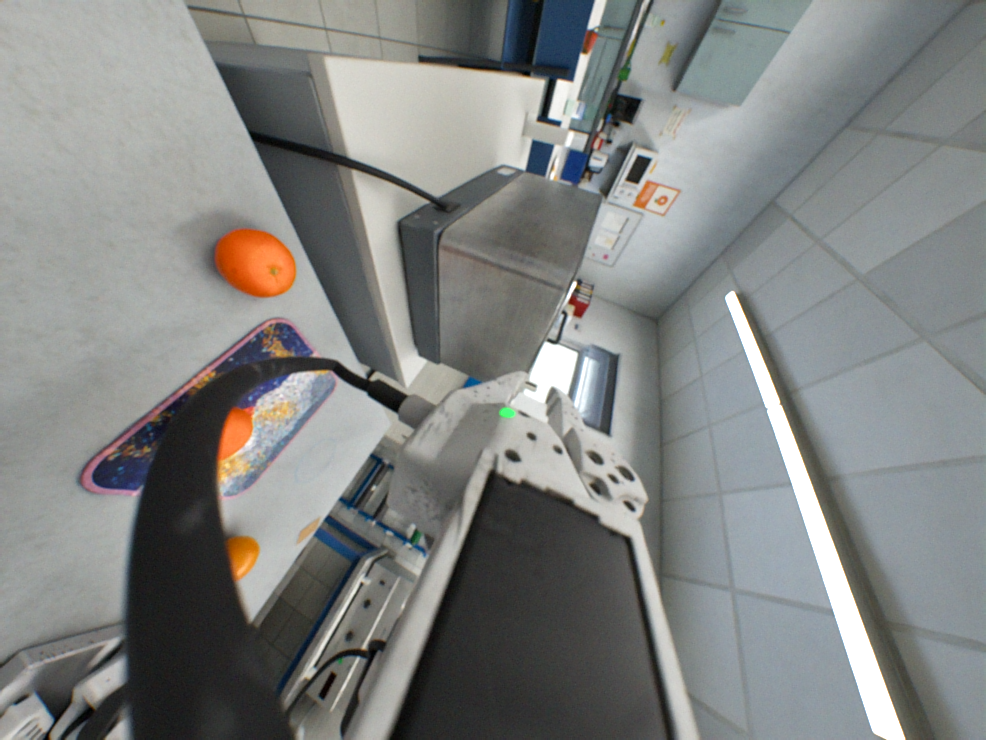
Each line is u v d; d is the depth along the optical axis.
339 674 1.126
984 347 0.857
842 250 1.512
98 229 0.113
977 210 0.997
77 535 0.149
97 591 0.170
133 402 0.152
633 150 2.341
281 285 0.184
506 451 0.059
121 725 0.137
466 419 0.073
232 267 0.156
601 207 3.055
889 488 0.953
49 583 0.144
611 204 2.977
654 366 3.234
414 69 0.201
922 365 0.997
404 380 0.488
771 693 1.011
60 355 0.117
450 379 1.984
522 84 0.398
